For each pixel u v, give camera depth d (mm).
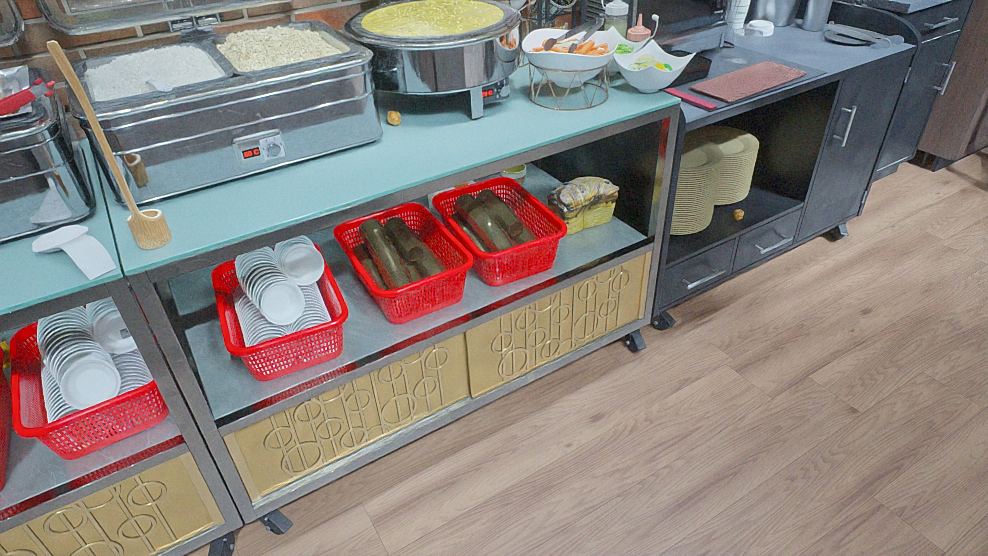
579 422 1857
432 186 1327
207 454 1356
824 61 2040
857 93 2077
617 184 1990
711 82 1885
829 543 1529
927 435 1775
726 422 1837
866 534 1545
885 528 1556
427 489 1693
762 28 2273
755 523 1578
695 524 1582
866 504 1610
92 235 1172
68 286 1044
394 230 1827
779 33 2303
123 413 1280
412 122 1550
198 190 1302
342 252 1864
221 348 1541
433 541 1571
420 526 1605
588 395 1942
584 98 1635
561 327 1820
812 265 2438
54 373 1265
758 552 1517
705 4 2010
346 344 1536
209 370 1481
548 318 1773
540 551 1539
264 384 1437
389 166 1359
